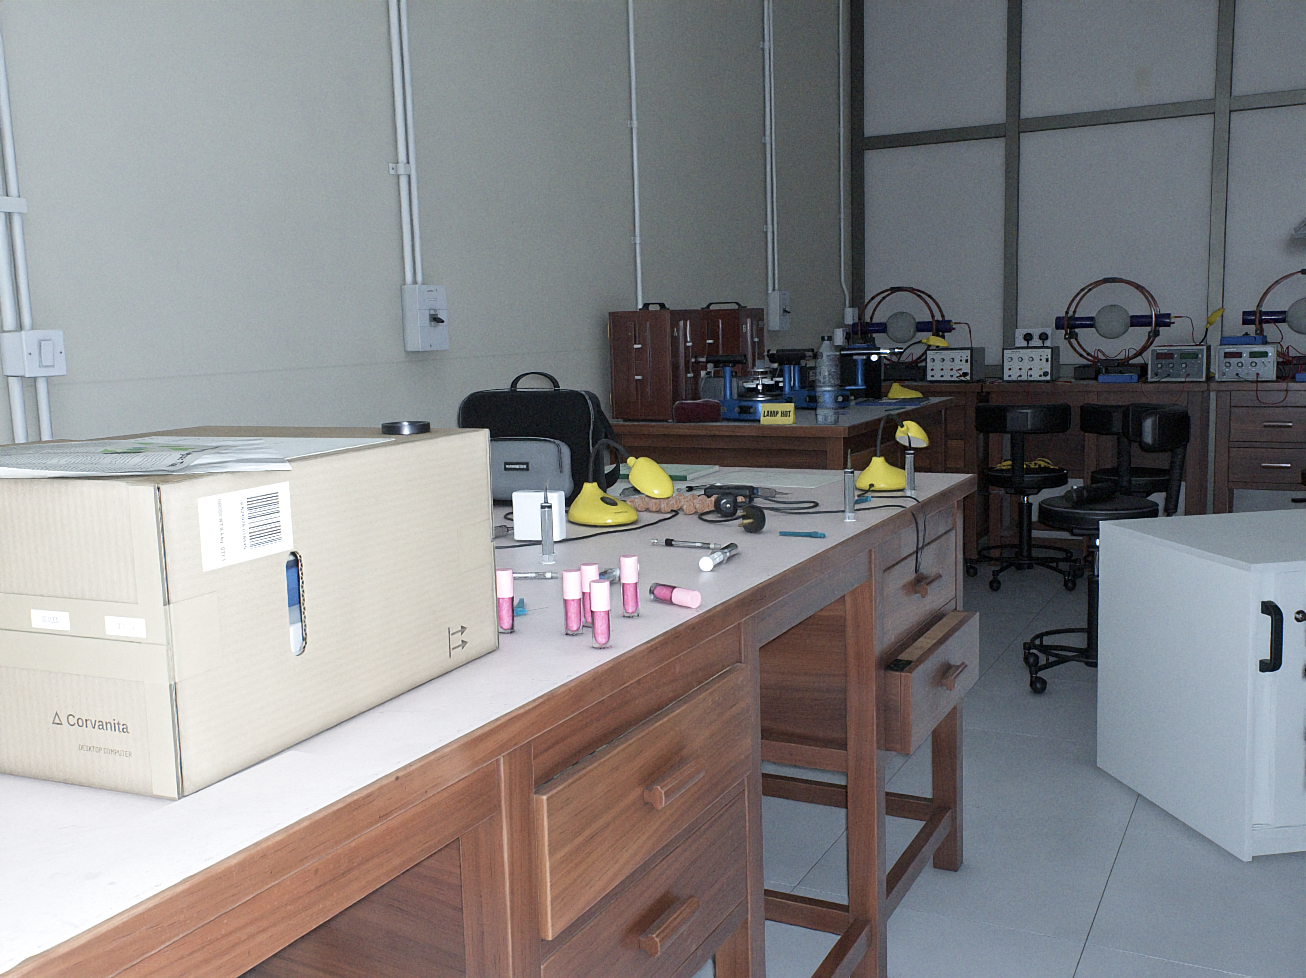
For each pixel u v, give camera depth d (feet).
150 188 9.016
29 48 8.170
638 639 4.664
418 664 4.125
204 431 4.661
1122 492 17.574
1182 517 11.097
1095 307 20.868
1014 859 9.456
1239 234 19.785
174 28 9.167
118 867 2.827
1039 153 20.958
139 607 3.173
